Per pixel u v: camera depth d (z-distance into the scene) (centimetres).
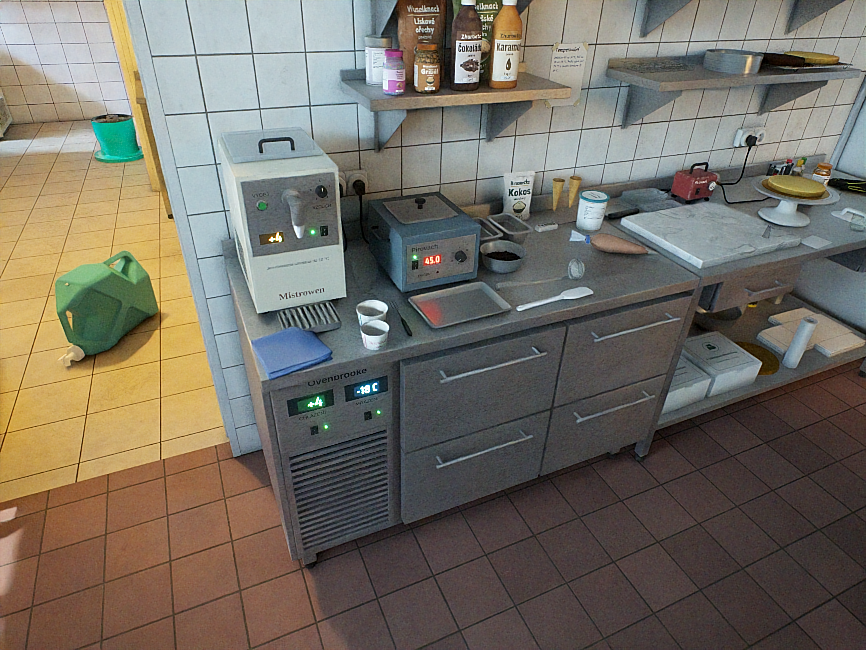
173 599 179.8
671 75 199.7
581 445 205.3
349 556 194.4
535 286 174.6
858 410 267.9
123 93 654.0
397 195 200.3
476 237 166.8
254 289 148.5
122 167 519.8
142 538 197.6
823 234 216.3
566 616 179.3
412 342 147.3
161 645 167.8
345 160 185.8
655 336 189.6
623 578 191.0
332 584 185.7
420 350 148.3
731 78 200.2
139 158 540.8
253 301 155.2
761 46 235.0
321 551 195.7
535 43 192.5
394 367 153.6
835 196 215.9
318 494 165.2
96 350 282.6
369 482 170.9
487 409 172.6
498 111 194.3
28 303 321.8
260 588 183.7
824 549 203.2
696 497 221.0
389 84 154.4
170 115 158.2
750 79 204.2
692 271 187.0
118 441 235.5
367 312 154.6
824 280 316.0
